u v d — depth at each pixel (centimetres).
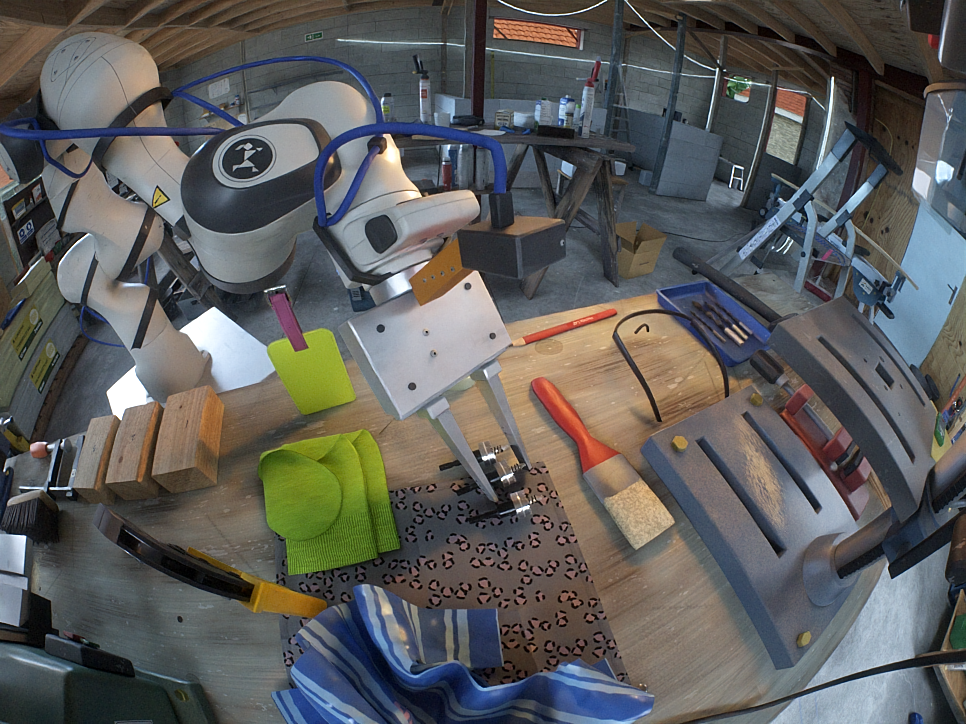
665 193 389.8
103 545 20.7
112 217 30.3
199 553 15.6
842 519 23.7
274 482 30.6
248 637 19.9
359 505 30.2
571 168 241.0
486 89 470.2
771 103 287.4
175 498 28.4
